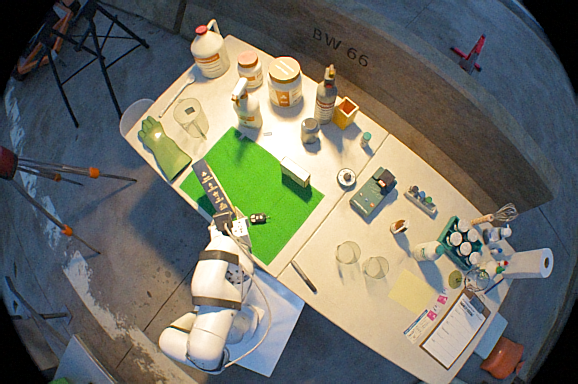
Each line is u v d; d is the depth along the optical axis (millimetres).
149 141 1055
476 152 1275
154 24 2203
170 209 1781
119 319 1604
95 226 1760
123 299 1640
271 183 1037
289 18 1436
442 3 2284
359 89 1594
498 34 2213
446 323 895
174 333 559
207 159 1063
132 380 1487
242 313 907
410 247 975
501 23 2287
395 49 1161
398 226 915
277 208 1016
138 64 2091
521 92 2001
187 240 1733
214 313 526
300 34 1508
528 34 2300
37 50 1868
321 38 1431
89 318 1594
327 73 802
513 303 1553
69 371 852
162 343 535
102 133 1937
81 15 1093
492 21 2275
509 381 1364
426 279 945
